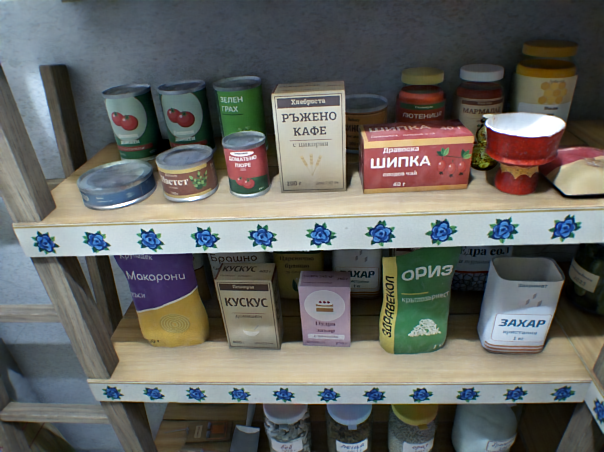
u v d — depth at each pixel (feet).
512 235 1.669
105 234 1.781
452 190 1.768
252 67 2.353
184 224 1.732
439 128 1.745
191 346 2.463
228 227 1.727
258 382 2.219
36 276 3.236
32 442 3.705
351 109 2.065
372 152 1.696
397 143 1.674
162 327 2.374
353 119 2.089
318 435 3.059
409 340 2.234
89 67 2.401
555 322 2.414
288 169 1.793
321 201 1.766
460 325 2.452
